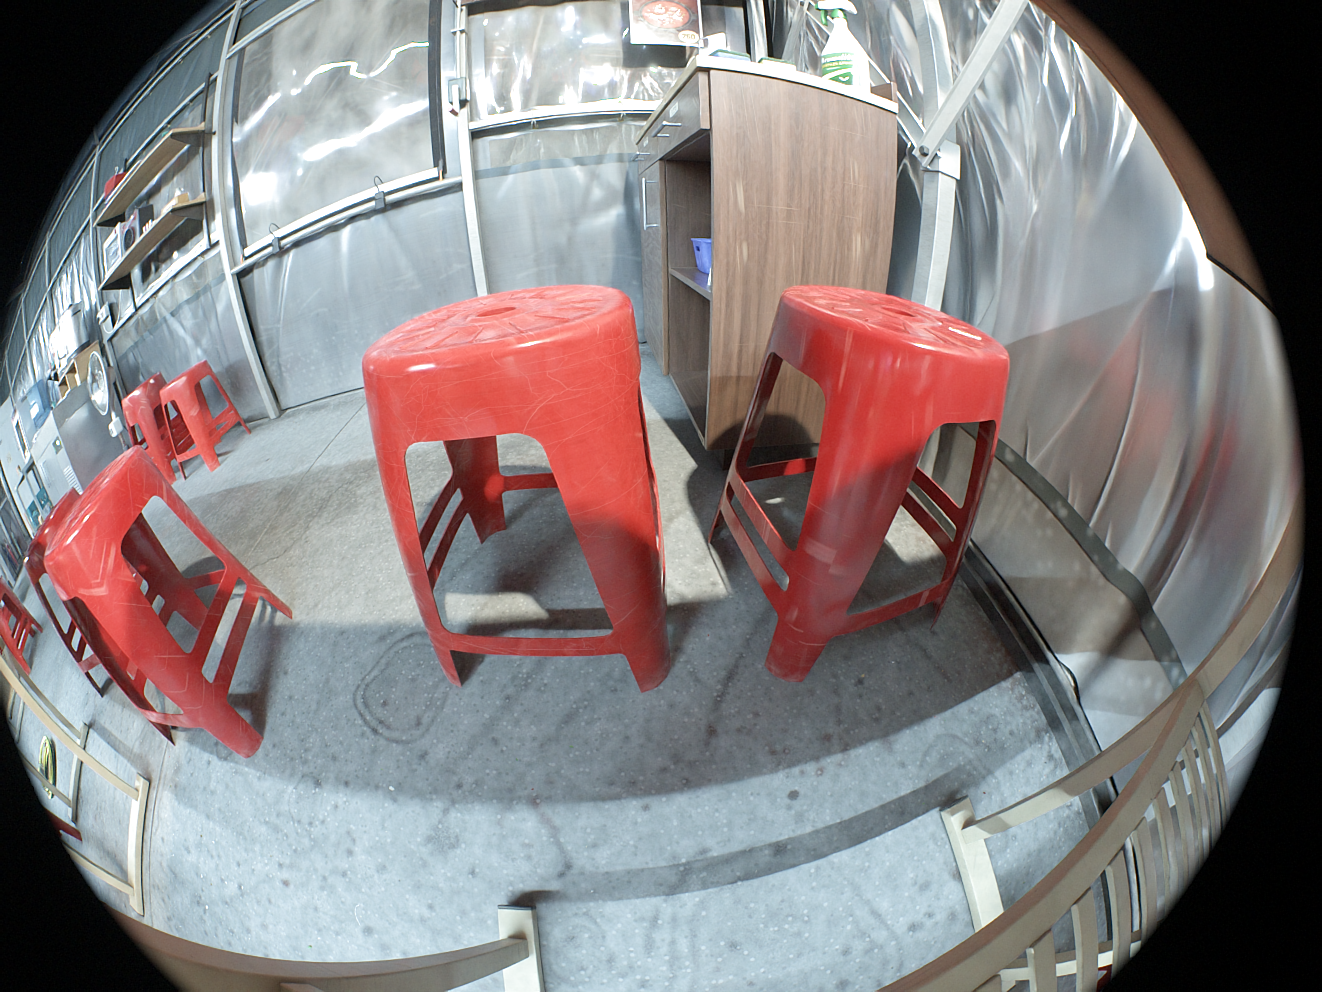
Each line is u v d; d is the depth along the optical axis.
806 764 0.442
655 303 1.198
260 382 1.363
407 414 0.308
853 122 0.456
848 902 0.287
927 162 0.458
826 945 0.247
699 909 0.311
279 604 0.600
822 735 0.470
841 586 0.440
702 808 0.413
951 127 0.356
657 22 0.709
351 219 1.108
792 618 0.496
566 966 0.253
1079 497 0.556
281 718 0.460
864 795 0.394
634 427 0.387
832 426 0.383
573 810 0.415
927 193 0.514
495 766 0.456
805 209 0.579
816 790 0.412
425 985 0.100
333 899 0.259
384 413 0.315
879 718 0.475
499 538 0.797
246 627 0.478
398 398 0.301
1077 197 0.316
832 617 0.465
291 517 0.880
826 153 0.504
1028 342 0.633
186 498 1.018
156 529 0.867
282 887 0.241
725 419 0.848
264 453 1.213
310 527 0.844
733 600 0.662
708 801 0.419
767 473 0.740
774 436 0.888
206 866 0.193
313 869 0.285
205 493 1.029
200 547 0.787
